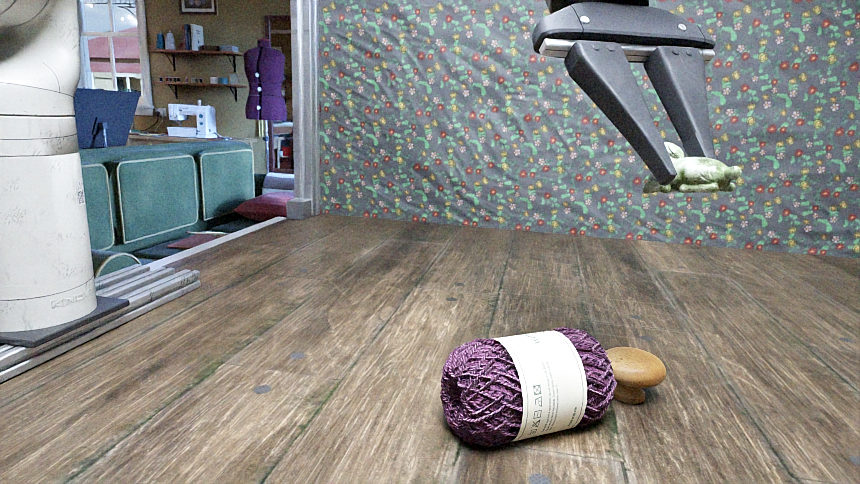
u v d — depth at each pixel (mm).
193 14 5101
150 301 563
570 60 336
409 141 1053
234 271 707
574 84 969
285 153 5238
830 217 937
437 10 985
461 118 1023
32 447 334
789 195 942
